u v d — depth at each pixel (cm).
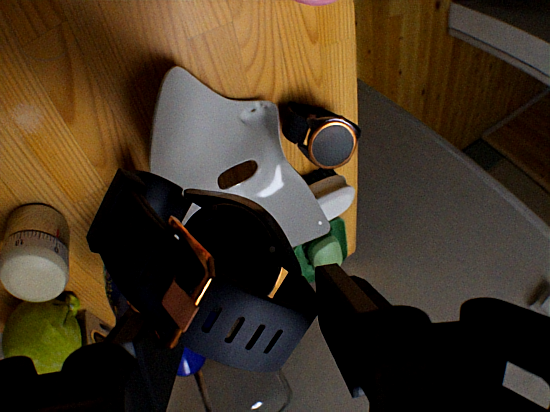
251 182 26.9
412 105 172.7
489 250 51.0
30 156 20.1
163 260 7.0
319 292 9.6
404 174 66.9
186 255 6.9
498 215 55.2
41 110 18.7
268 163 27.2
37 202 22.4
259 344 7.6
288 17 24.0
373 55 137.5
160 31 20.1
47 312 24.9
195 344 7.0
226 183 31.7
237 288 7.0
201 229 11.8
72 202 24.2
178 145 22.1
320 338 47.8
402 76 154.6
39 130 19.4
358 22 122.8
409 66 152.5
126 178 8.1
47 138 20.1
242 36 23.3
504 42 119.8
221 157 25.5
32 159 20.3
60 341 24.5
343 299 7.1
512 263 48.2
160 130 19.6
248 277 11.6
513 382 35.9
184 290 6.6
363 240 58.2
